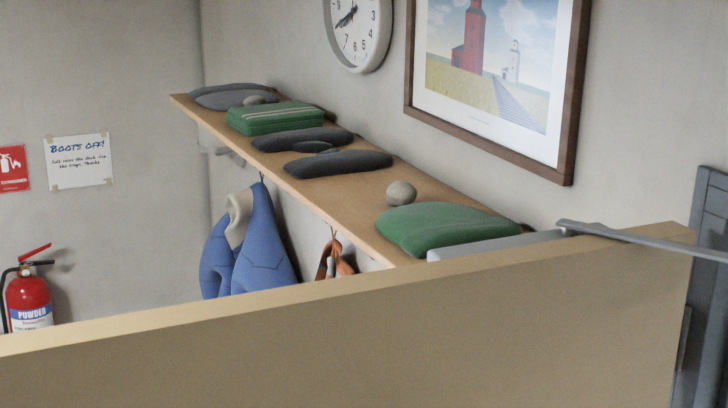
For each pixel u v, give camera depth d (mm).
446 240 1512
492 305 1079
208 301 968
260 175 2696
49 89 3050
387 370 1049
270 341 970
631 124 1358
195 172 3383
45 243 3226
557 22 1457
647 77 1313
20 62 2980
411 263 1484
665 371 1249
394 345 1040
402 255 1514
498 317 1090
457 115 1769
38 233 3203
